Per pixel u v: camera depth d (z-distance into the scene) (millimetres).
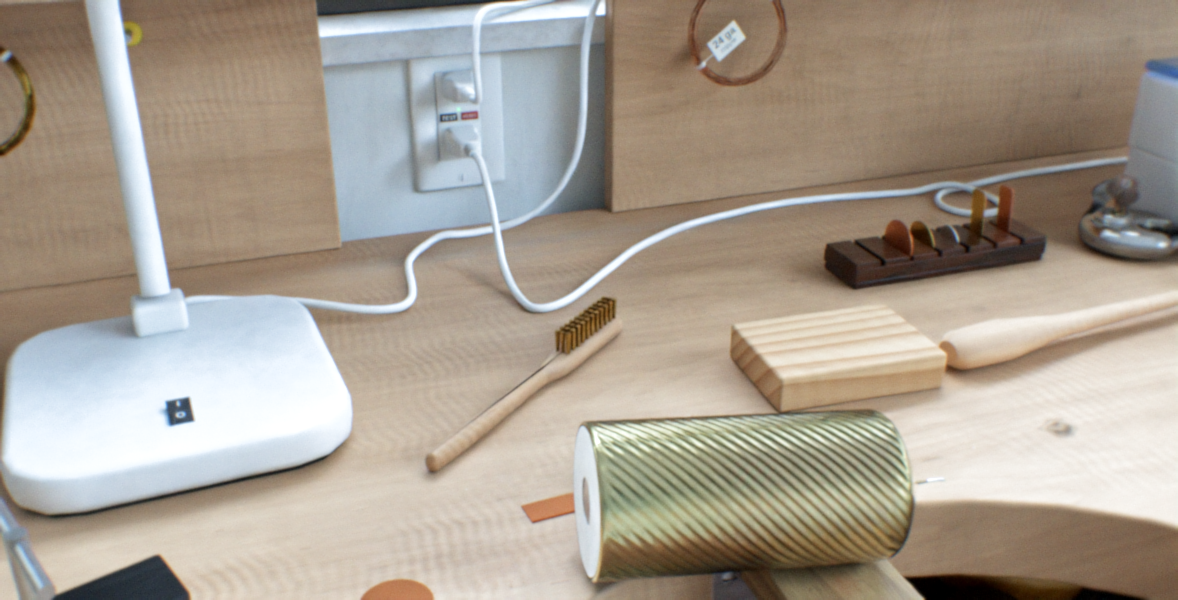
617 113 869
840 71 914
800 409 627
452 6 885
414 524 538
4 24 715
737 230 867
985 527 555
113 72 624
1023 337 662
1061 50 972
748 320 728
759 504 469
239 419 577
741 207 912
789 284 777
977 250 785
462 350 696
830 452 480
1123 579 550
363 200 877
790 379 616
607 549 462
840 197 920
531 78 878
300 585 499
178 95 765
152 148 774
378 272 805
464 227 881
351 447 599
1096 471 570
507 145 895
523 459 587
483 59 855
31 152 751
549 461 585
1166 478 564
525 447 597
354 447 599
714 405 633
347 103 842
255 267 816
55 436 565
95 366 630
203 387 607
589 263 814
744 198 930
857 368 625
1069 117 1004
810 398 625
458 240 857
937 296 757
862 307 692
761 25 876
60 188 766
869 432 489
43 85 737
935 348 642
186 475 553
